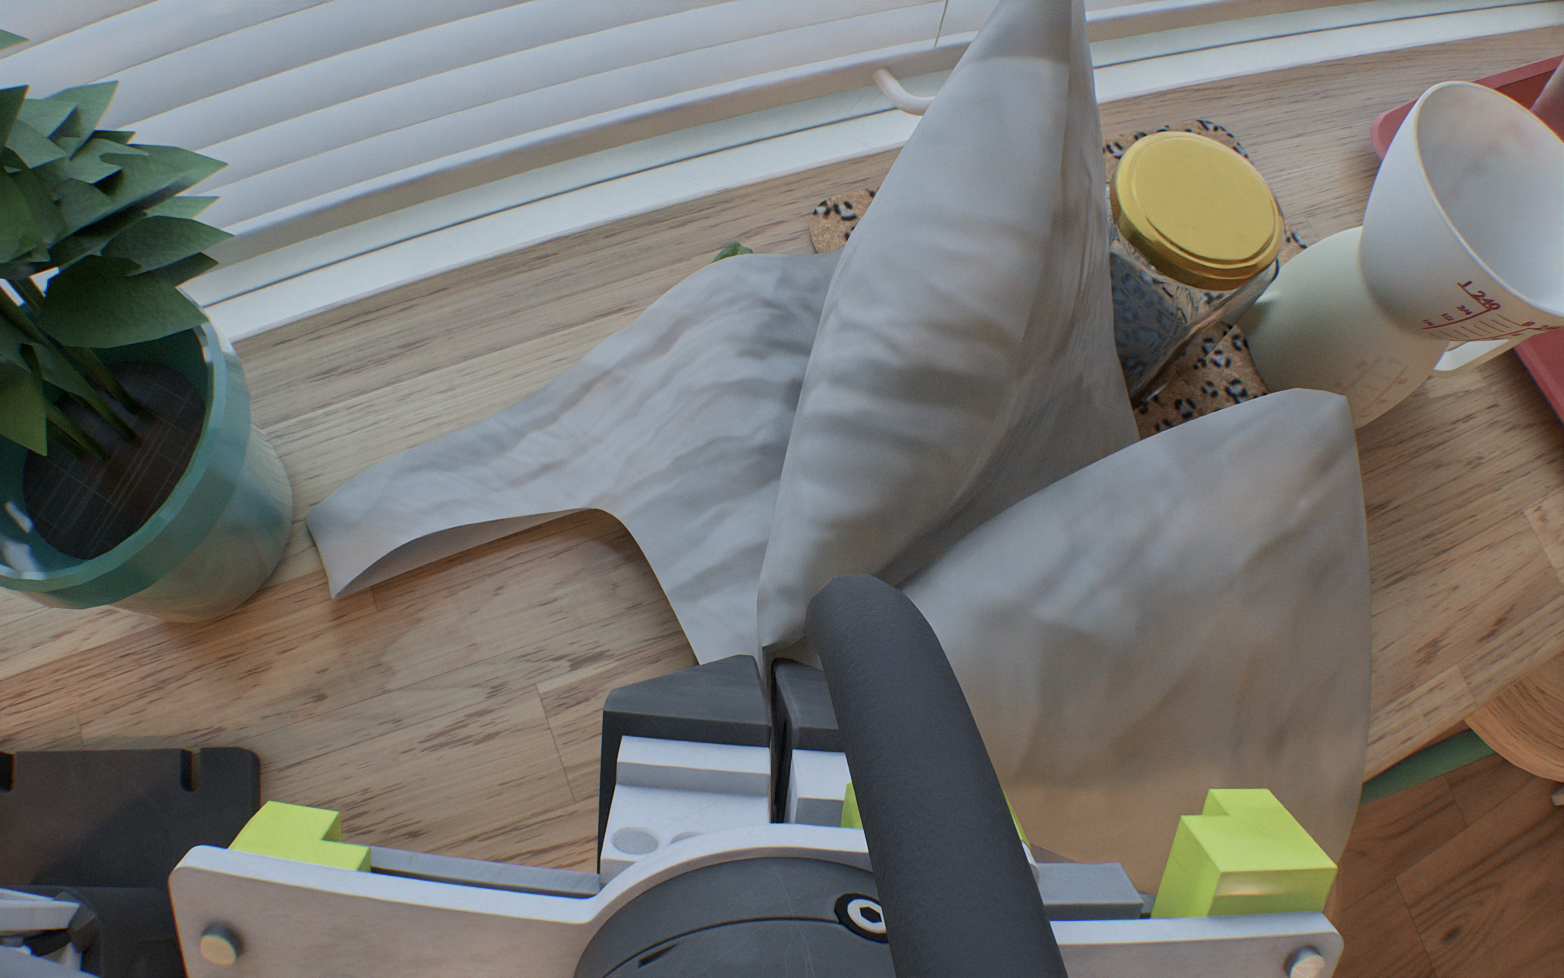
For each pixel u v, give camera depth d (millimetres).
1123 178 334
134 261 252
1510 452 424
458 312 402
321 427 378
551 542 369
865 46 410
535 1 338
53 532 280
